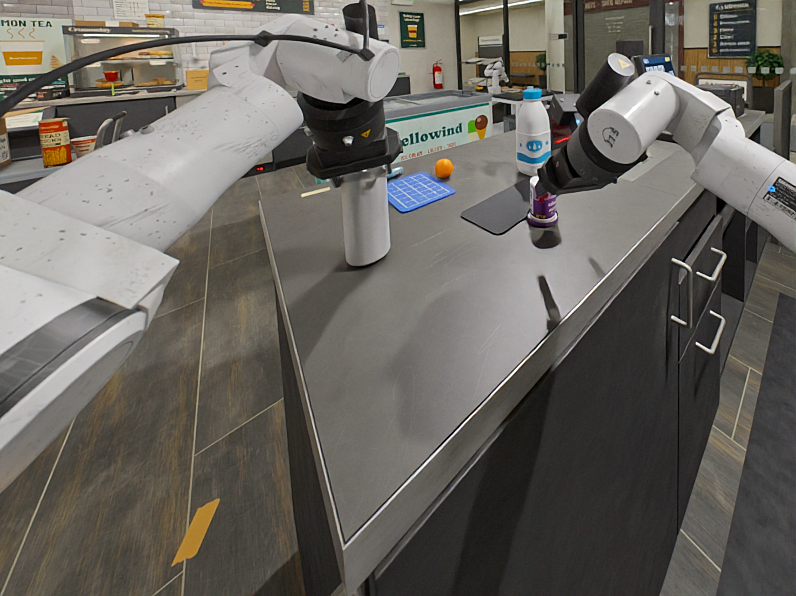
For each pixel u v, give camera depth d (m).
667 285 0.624
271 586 0.724
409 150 2.286
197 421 1.056
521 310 0.398
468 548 0.282
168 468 0.937
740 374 1.163
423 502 0.252
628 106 0.315
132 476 0.921
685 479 0.747
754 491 0.856
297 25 0.311
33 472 0.935
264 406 1.096
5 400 0.106
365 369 0.329
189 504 0.860
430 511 0.255
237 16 3.567
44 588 0.729
